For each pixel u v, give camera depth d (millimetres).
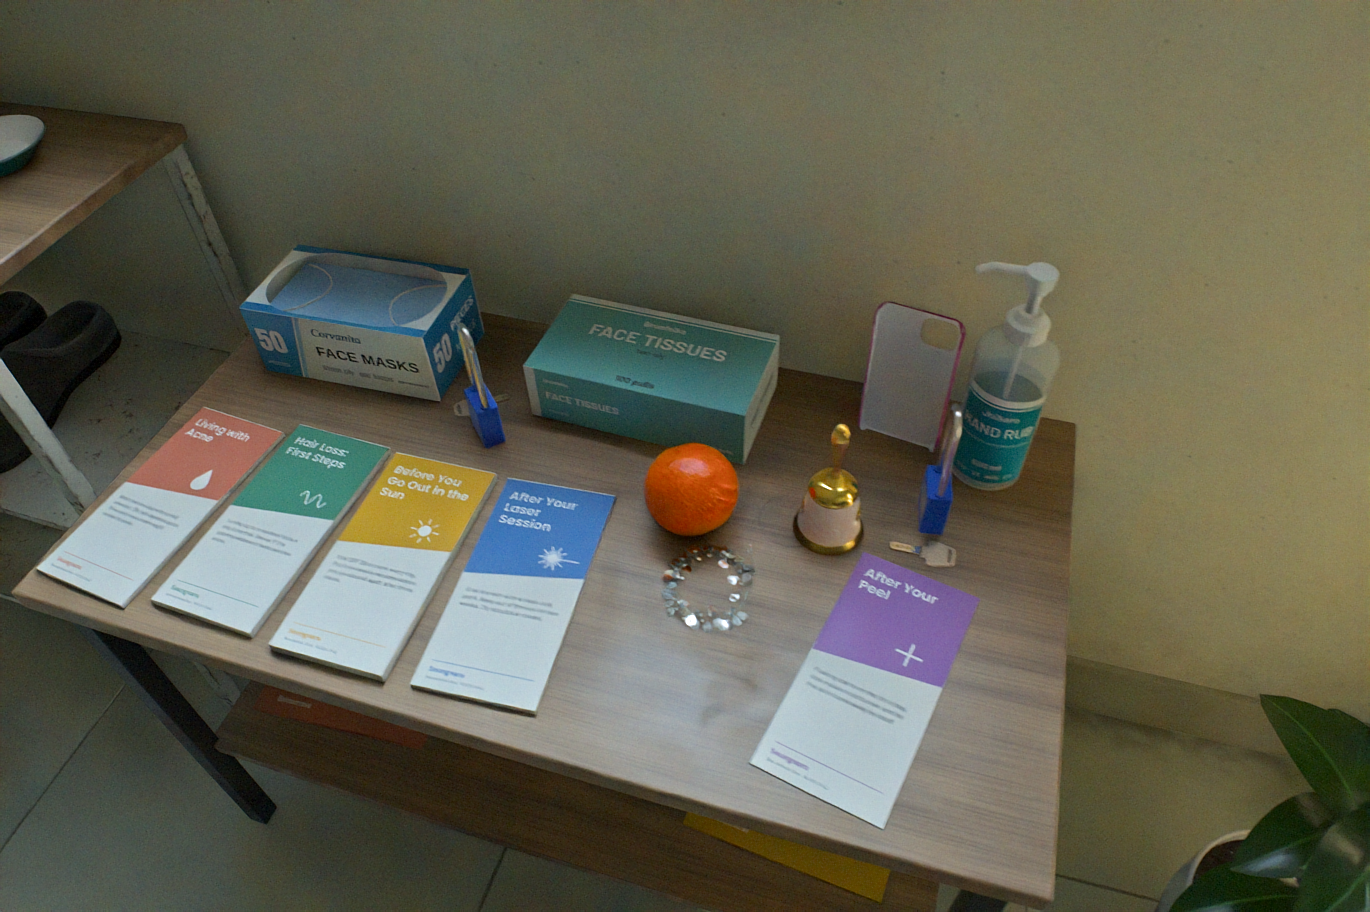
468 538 795
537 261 959
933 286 841
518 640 719
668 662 710
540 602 742
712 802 636
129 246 1135
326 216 1000
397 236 991
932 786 640
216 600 745
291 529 794
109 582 761
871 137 757
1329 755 744
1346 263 710
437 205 944
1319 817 767
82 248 1165
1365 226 686
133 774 1177
